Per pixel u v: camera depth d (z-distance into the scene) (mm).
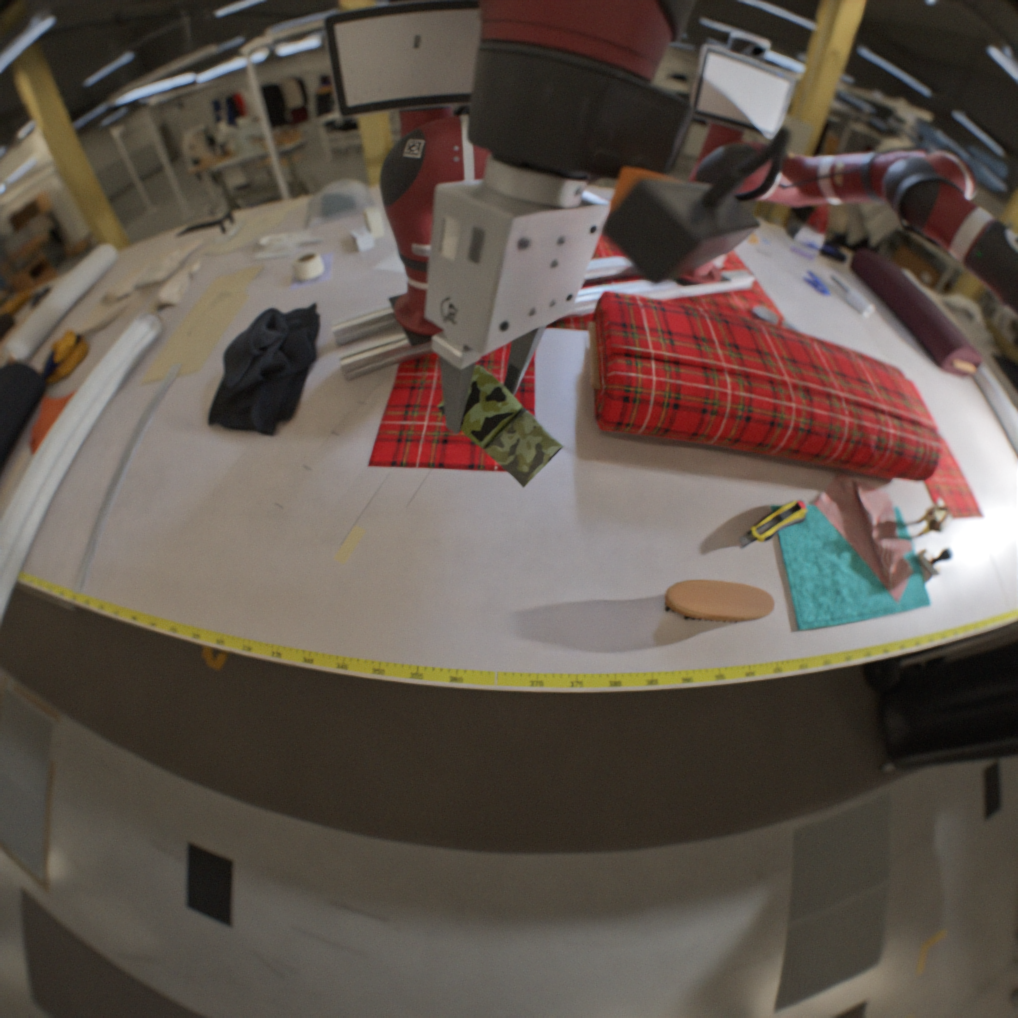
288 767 1061
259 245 1077
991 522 554
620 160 137
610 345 566
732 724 1141
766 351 569
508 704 1210
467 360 230
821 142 4088
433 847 960
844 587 497
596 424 658
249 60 1734
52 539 523
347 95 365
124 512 561
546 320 244
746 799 993
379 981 672
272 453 626
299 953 696
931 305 883
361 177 4141
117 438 657
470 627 487
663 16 78
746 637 472
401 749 1124
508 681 452
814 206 2248
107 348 857
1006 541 525
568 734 1157
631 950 742
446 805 1033
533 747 1136
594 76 100
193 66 7122
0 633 1118
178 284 967
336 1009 582
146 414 684
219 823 920
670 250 105
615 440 641
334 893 845
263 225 1227
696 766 1076
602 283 903
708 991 602
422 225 528
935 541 536
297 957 686
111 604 470
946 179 236
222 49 6921
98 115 5762
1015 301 215
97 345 876
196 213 4203
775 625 478
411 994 652
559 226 177
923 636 442
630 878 891
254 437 645
